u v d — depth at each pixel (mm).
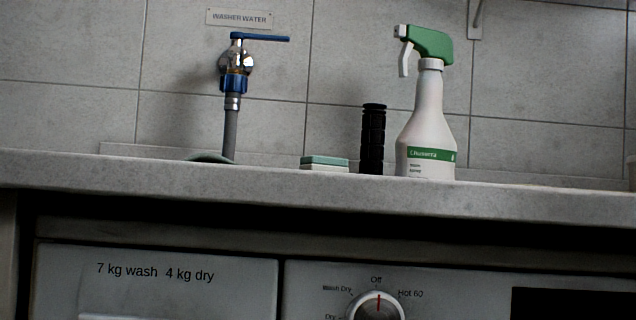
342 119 1483
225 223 1453
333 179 818
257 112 1472
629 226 840
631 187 1304
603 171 1515
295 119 1476
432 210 824
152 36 1467
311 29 1492
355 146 1481
